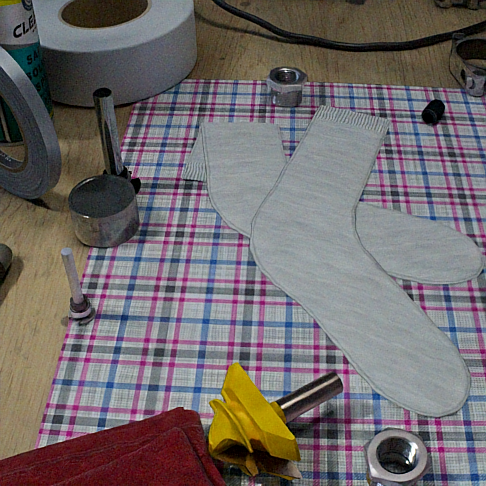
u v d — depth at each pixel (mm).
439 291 452
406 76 638
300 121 585
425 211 506
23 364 419
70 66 579
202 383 406
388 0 748
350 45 666
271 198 511
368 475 355
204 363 416
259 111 596
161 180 534
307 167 535
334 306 442
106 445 370
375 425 384
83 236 482
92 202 477
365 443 377
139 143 567
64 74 586
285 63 654
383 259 470
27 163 486
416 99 607
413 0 749
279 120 586
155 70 598
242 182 524
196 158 548
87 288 459
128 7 661
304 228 489
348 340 424
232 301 450
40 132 450
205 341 428
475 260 468
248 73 642
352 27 704
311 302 445
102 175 496
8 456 375
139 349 424
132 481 345
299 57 662
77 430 385
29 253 485
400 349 418
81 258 481
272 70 597
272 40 685
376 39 686
